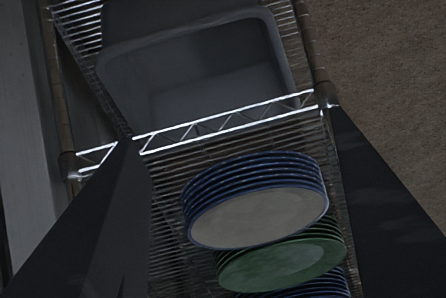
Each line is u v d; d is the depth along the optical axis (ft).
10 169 5.797
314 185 5.999
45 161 5.785
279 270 7.173
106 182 0.484
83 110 7.393
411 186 11.735
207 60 7.566
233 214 6.127
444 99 10.089
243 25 7.275
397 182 0.441
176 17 6.529
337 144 0.467
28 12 6.344
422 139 10.751
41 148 5.817
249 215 6.186
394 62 9.280
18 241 5.622
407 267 0.407
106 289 0.464
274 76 7.693
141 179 0.514
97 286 0.455
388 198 0.436
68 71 7.219
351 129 0.472
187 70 7.626
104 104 8.373
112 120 8.045
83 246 0.457
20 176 5.771
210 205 5.883
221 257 6.948
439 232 0.416
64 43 7.344
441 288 0.395
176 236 6.842
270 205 6.126
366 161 0.455
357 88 9.547
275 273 7.207
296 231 6.455
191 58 7.499
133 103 7.231
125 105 7.021
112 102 8.719
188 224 6.102
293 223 6.390
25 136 5.862
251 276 7.161
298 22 5.967
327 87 5.752
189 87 7.796
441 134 10.744
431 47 9.186
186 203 6.100
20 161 5.807
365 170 0.451
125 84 7.091
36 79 6.083
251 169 5.935
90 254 0.452
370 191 0.441
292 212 6.279
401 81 9.604
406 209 0.429
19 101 5.956
